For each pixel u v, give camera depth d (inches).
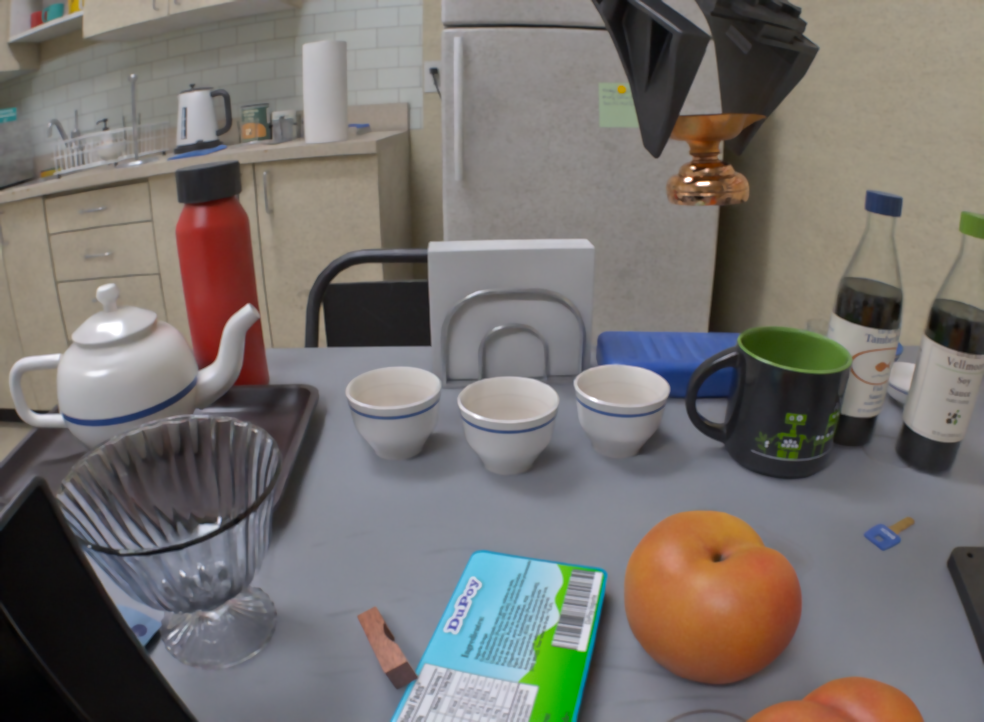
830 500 16.03
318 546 14.57
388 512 16.01
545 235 59.74
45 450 17.34
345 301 35.87
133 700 6.09
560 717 9.41
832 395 15.89
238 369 18.72
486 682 10.16
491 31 51.78
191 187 18.48
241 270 20.28
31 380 69.53
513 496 16.78
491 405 18.95
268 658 11.08
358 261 35.00
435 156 83.27
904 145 36.87
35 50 69.84
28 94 73.90
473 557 13.42
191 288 19.74
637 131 55.81
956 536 13.82
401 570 13.93
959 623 10.91
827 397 15.86
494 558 13.40
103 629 5.67
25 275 63.51
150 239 63.11
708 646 9.20
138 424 15.92
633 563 10.94
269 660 11.03
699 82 53.84
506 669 10.45
